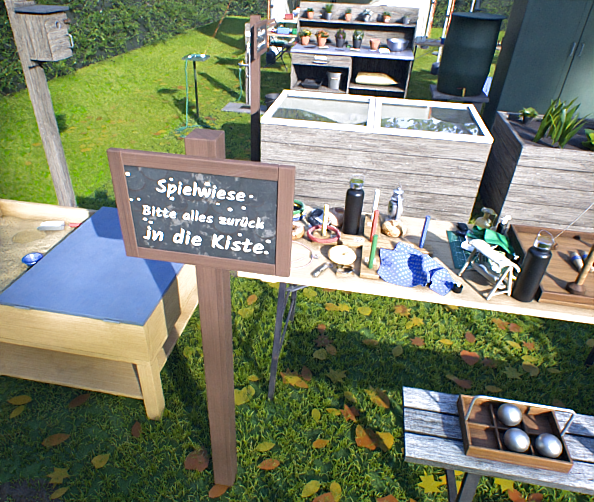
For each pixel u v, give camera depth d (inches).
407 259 70.73
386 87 217.98
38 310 69.20
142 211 43.58
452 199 135.41
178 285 78.89
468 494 58.77
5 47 241.22
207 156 39.96
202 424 79.03
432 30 544.58
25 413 79.67
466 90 209.49
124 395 77.68
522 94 203.74
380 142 129.96
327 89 222.48
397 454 74.76
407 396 64.38
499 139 145.98
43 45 102.11
